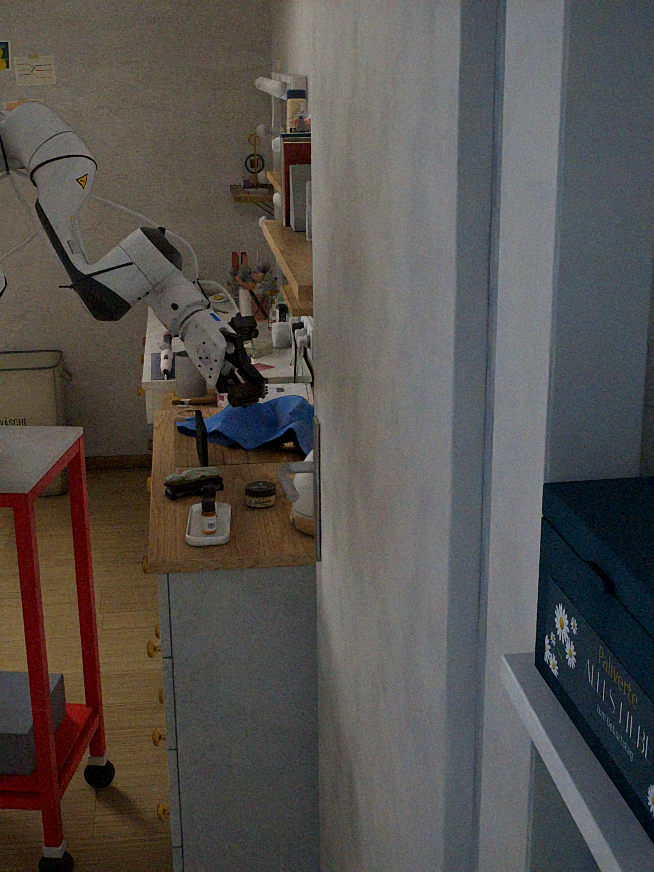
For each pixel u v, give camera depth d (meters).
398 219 1.112
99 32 4.637
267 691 2.127
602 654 0.631
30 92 4.671
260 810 2.195
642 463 0.782
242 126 4.801
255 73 4.748
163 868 2.617
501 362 0.848
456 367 0.915
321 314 1.760
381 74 1.167
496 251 0.880
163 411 2.866
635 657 0.588
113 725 3.179
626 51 0.688
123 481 4.989
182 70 4.713
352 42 1.344
